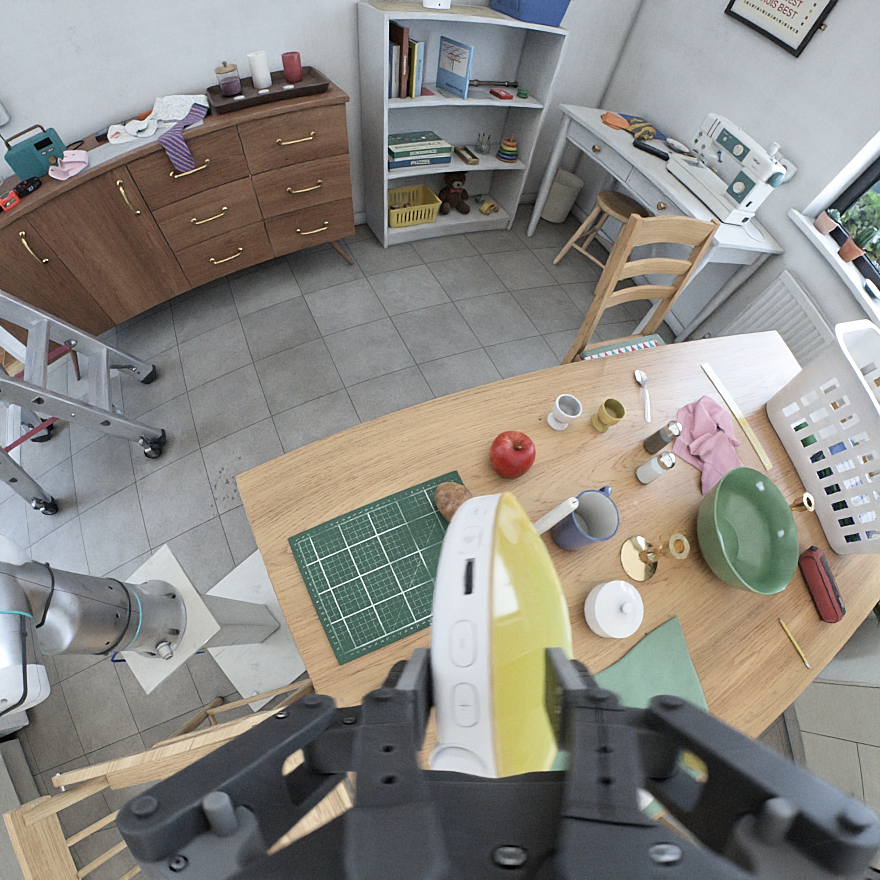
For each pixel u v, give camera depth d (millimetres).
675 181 893
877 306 748
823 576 616
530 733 123
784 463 706
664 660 596
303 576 553
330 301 1466
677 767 79
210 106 654
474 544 131
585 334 950
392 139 1078
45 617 326
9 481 932
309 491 575
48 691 294
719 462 665
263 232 1113
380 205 1324
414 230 1495
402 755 63
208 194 857
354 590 558
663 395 682
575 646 584
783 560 572
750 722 602
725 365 728
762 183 684
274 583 550
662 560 624
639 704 577
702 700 593
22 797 940
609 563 611
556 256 1663
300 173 933
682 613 614
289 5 494
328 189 1043
